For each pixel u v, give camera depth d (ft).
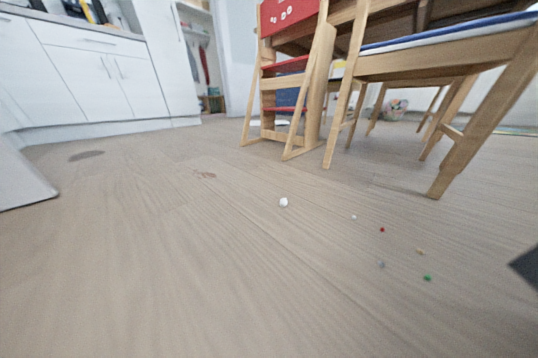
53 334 0.669
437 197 1.488
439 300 0.754
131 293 0.808
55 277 0.891
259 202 1.513
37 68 3.502
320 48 2.159
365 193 1.622
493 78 4.915
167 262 0.961
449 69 1.912
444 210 1.354
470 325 0.670
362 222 1.241
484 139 1.718
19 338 0.659
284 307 0.741
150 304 0.762
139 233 1.181
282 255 0.990
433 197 1.508
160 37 4.881
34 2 3.305
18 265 0.962
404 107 6.080
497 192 1.592
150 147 3.489
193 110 6.371
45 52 3.511
